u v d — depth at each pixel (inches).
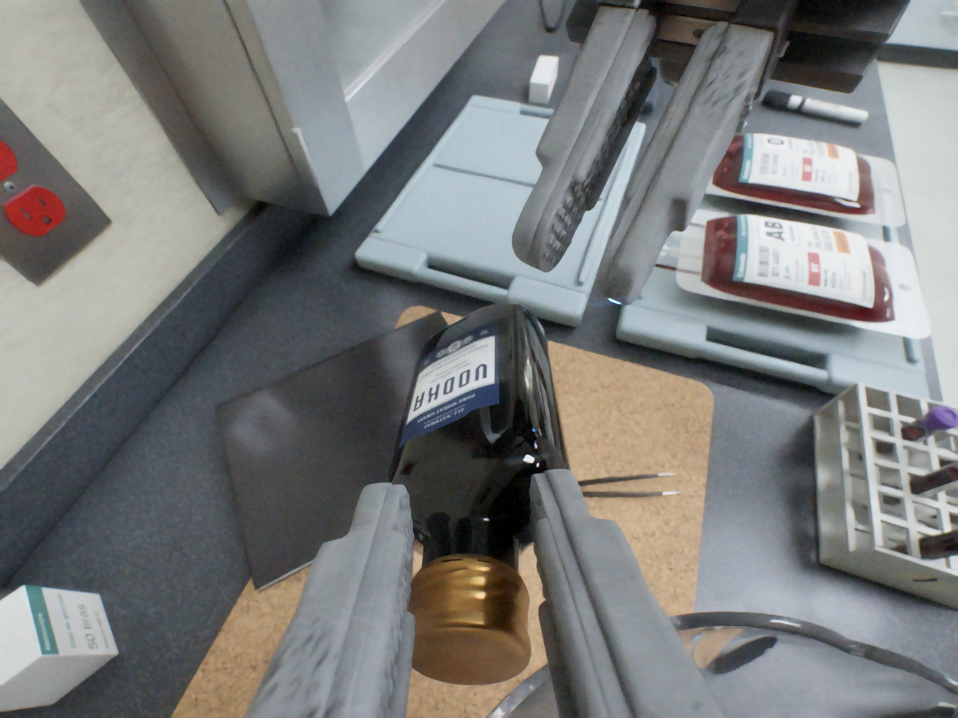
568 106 5.10
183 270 17.16
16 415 13.29
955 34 87.36
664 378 16.29
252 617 12.69
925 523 12.32
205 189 16.94
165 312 16.25
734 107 4.44
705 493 14.19
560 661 3.48
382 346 17.14
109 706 11.88
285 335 18.40
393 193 23.14
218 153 16.69
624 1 4.84
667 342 16.46
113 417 15.42
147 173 14.88
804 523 13.57
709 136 4.51
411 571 4.55
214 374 17.51
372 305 19.07
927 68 93.88
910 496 11.69
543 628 3.83
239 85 13.76
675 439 15.00
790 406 15.67
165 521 14.47
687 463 14.54
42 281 12.95
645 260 4.80
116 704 11.90
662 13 5.37
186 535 14.20
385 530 3.80
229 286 18.59
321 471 14.53
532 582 12.86
